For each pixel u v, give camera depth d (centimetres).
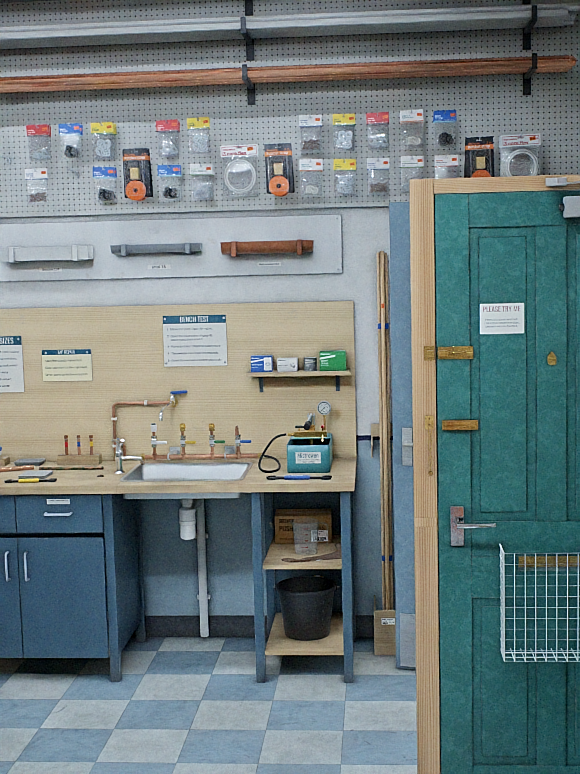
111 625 494.2
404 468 492.3
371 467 538.9
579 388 341.7
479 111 515.5
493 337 341.9
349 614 485.8
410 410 488.6
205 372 538.0
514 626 339.0
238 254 527.8
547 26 505.4
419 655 354.0
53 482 494.5
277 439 538.9
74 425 545.5
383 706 462.3
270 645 497.9
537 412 343.2
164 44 522.8
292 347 533.6
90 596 491.6
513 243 338.5
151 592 553.6
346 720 449.1
